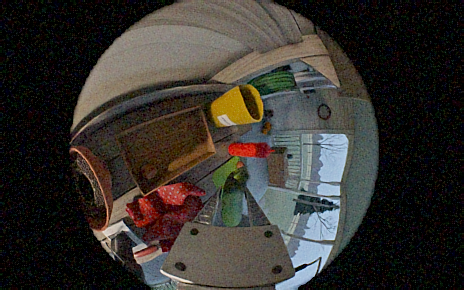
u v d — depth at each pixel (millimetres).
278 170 2431
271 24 76
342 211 900
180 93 256
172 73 262
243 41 143
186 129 306
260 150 323
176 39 116
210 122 357
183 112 288
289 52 157
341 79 86
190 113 312
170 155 276
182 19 50
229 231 62
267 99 2328
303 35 99
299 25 62
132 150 202
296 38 102
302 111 1852
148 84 246
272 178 2670
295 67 395
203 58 239
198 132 335
